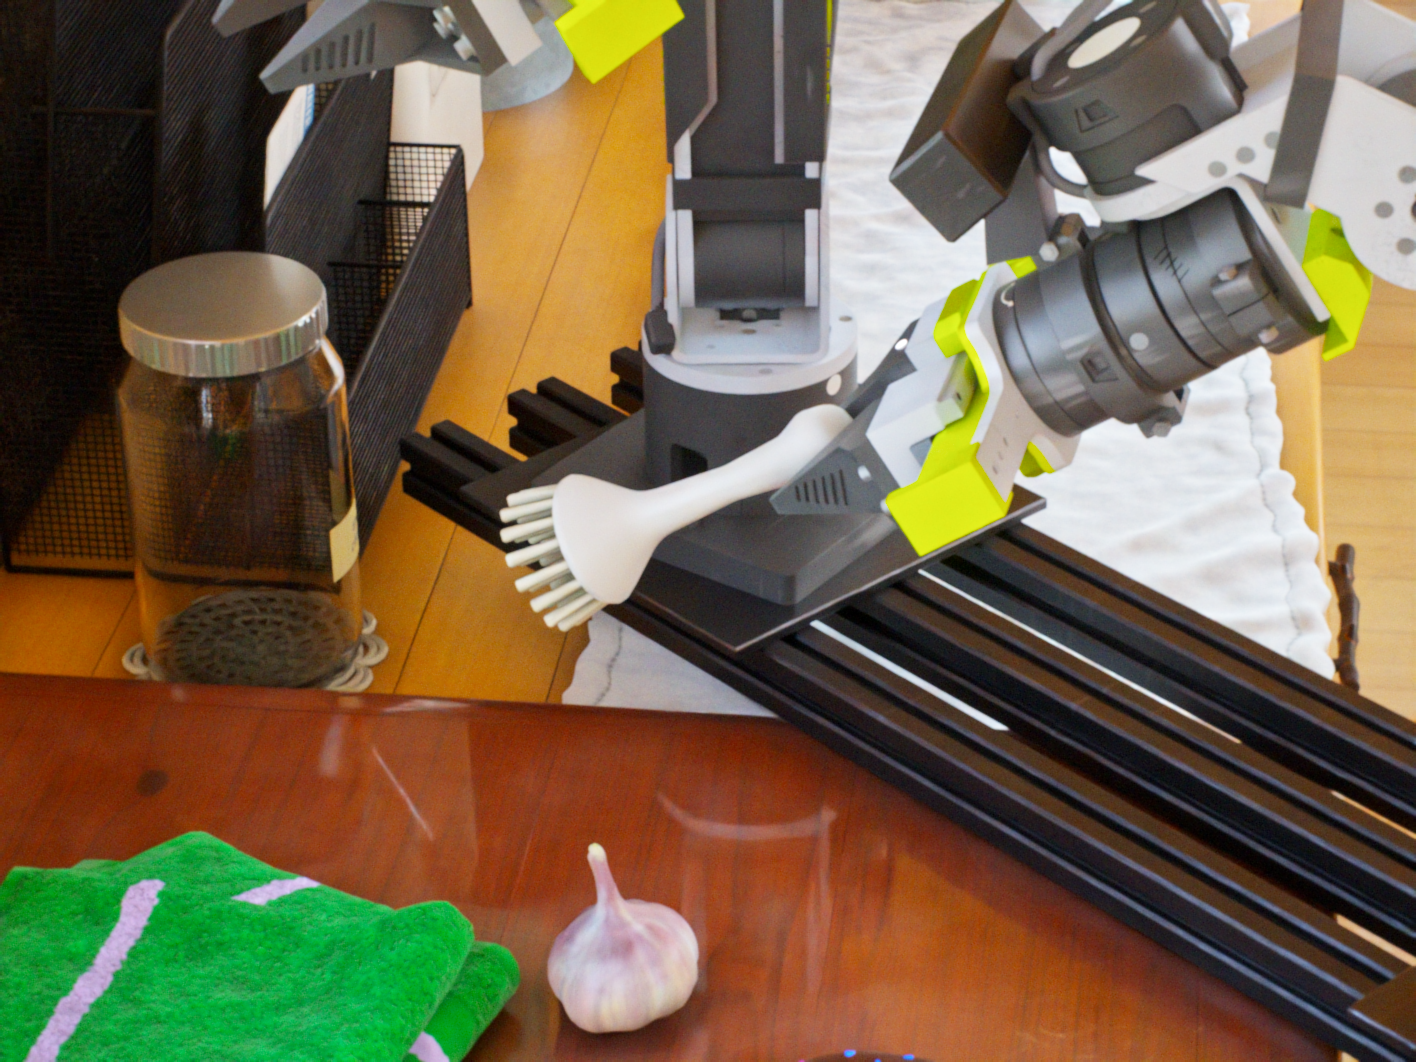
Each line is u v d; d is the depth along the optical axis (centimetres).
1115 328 116.2
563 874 142.2
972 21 226.4
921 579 155.3
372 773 148.5
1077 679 148.6
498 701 153.1
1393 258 111.9
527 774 148.3
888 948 137.6
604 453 161.1
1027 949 137.5
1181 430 180.0
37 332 164.1
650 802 146.4
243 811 146.3
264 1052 127.0
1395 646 327.2
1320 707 146.1
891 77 219.2
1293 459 178.4
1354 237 111.9
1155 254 115.5
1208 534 170.9
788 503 123.1
